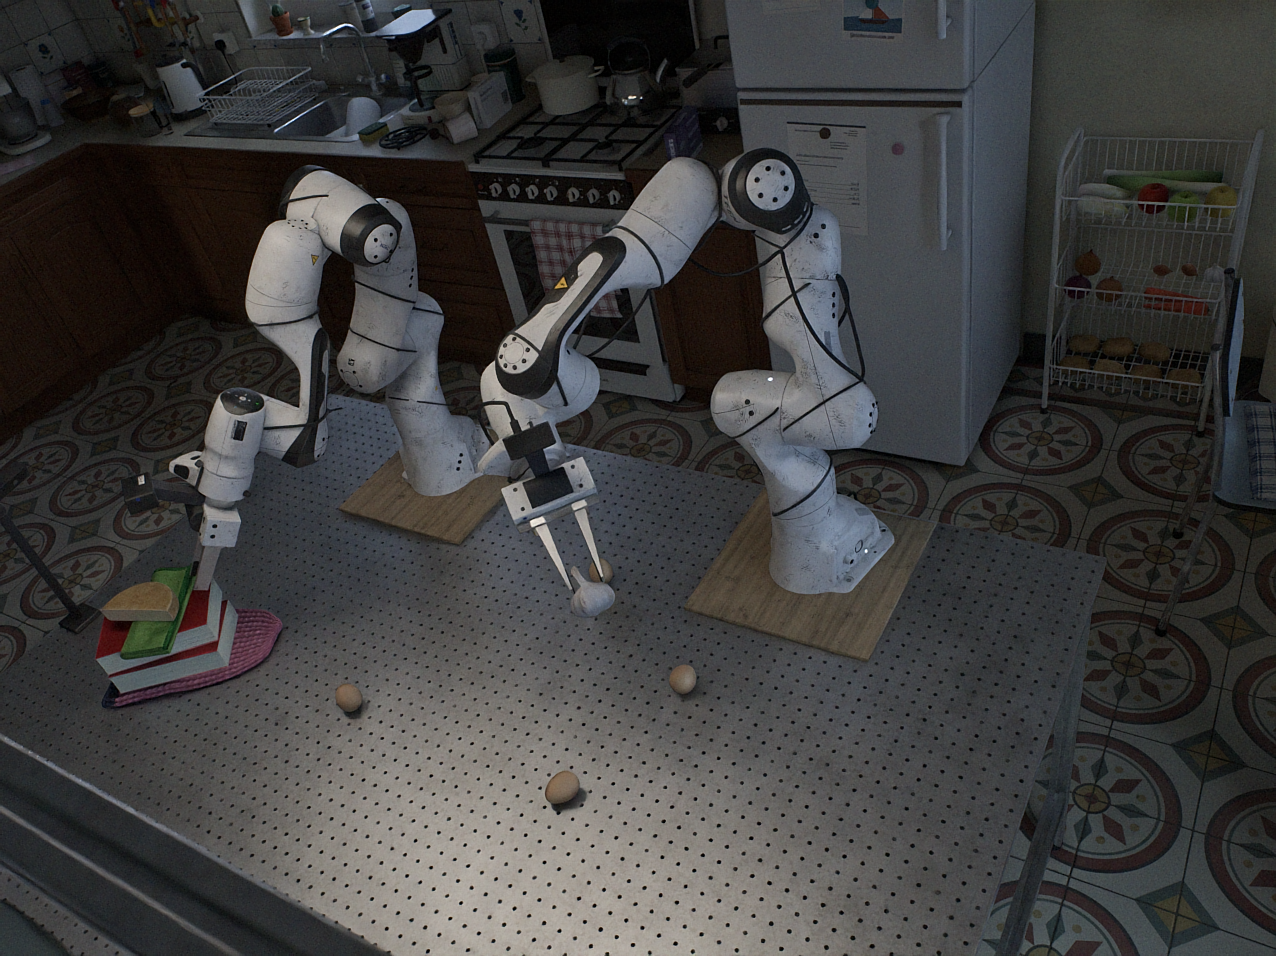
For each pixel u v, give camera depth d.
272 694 1.830
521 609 1.873
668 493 2.040
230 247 4.377
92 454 4.219
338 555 2.089
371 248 1.668
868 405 1.523
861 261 2.830
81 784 0.454
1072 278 3.005
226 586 2.082
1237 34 2.639
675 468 2.095
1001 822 1.391
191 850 0.416
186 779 1.719
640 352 3.541
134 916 0.398
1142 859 2.160
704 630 1.751
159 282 4.839
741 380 1.589
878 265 2.812
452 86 3.756
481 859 1.500
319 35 4.185
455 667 1.796
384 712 1.748
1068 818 2.258
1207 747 2.322
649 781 1.549
